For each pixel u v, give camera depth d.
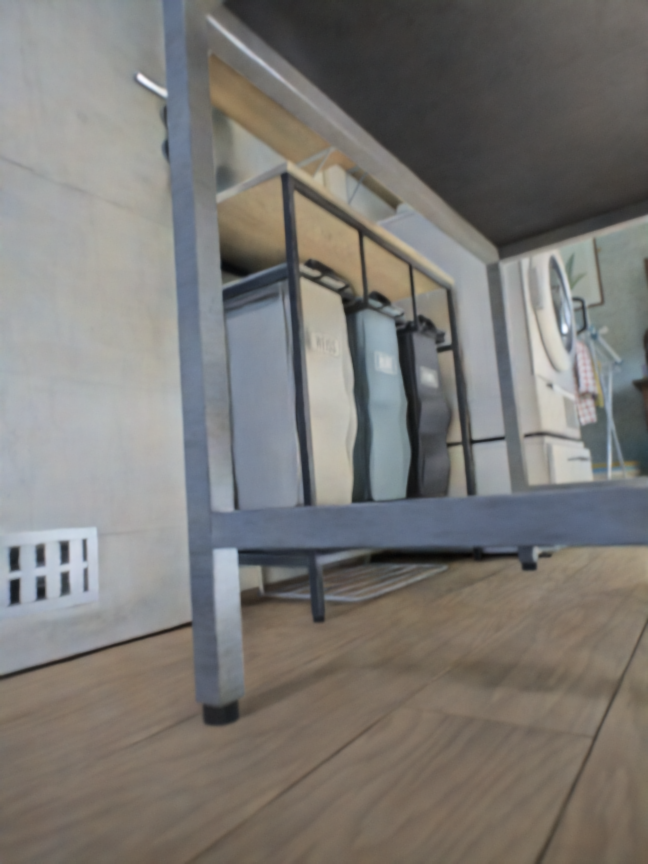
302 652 0.861
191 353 0.648
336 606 1.199
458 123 1.029
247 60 0.796
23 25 0.986
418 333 1.721
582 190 1.302
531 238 1.530
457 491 1.874
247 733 0.574
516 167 1.187
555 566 1.530
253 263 1.595
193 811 0.435
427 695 0.643
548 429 1.797
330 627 1.012
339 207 1.320
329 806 0.428
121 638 0.983
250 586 1.530
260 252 1.528
